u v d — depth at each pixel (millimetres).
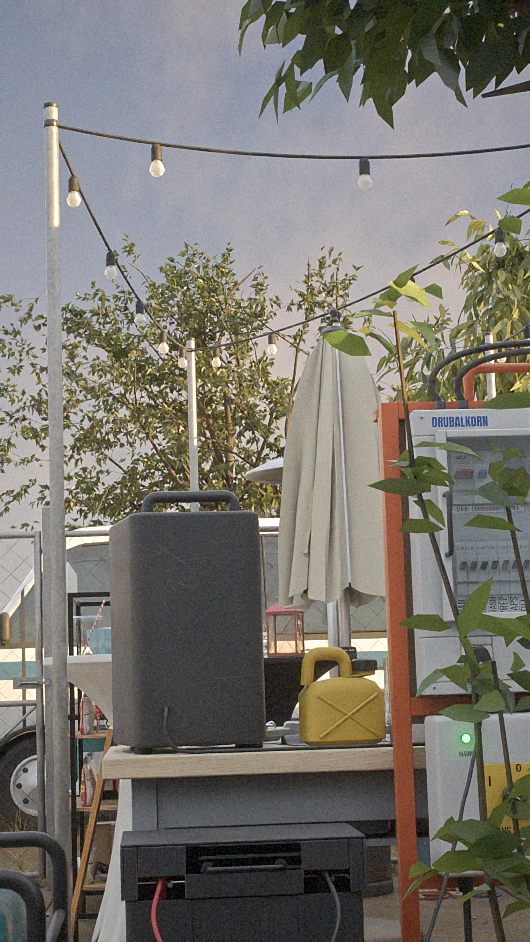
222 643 2905
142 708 2876
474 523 1352
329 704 2934
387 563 2817
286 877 2454
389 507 2829
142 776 2798
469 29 1174
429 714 2786
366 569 6158
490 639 2717
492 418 2766
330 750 2827
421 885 2747
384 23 1221
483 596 1301
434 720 2680
